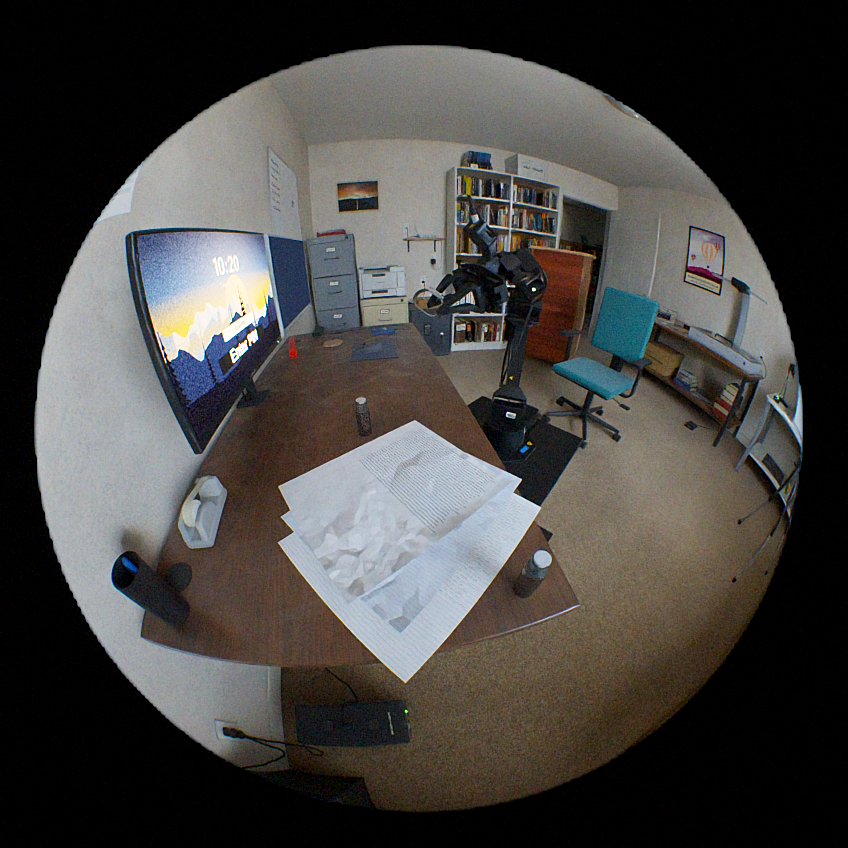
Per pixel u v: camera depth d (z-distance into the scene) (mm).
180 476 541
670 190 1640
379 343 1193
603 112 760
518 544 445
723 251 1344
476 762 472
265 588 374
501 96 1007
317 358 1173
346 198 2294
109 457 318
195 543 406
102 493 286
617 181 2199
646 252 2341
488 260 434
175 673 292
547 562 316
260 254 581
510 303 720
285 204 1399
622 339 1628
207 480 491
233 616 326
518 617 342
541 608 349
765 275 790
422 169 2233
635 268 2598
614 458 1646
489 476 581
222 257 395
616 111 632
